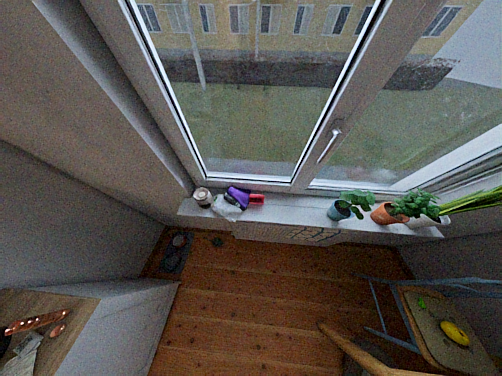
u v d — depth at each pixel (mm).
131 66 328
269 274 1255
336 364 912
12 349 417
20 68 290
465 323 731
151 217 1275
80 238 757
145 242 1233
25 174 560
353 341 942
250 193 805
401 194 743
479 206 488
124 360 660
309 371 892
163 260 1318
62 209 677
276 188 755
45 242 628
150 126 458
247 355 933
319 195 812
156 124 484
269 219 706
